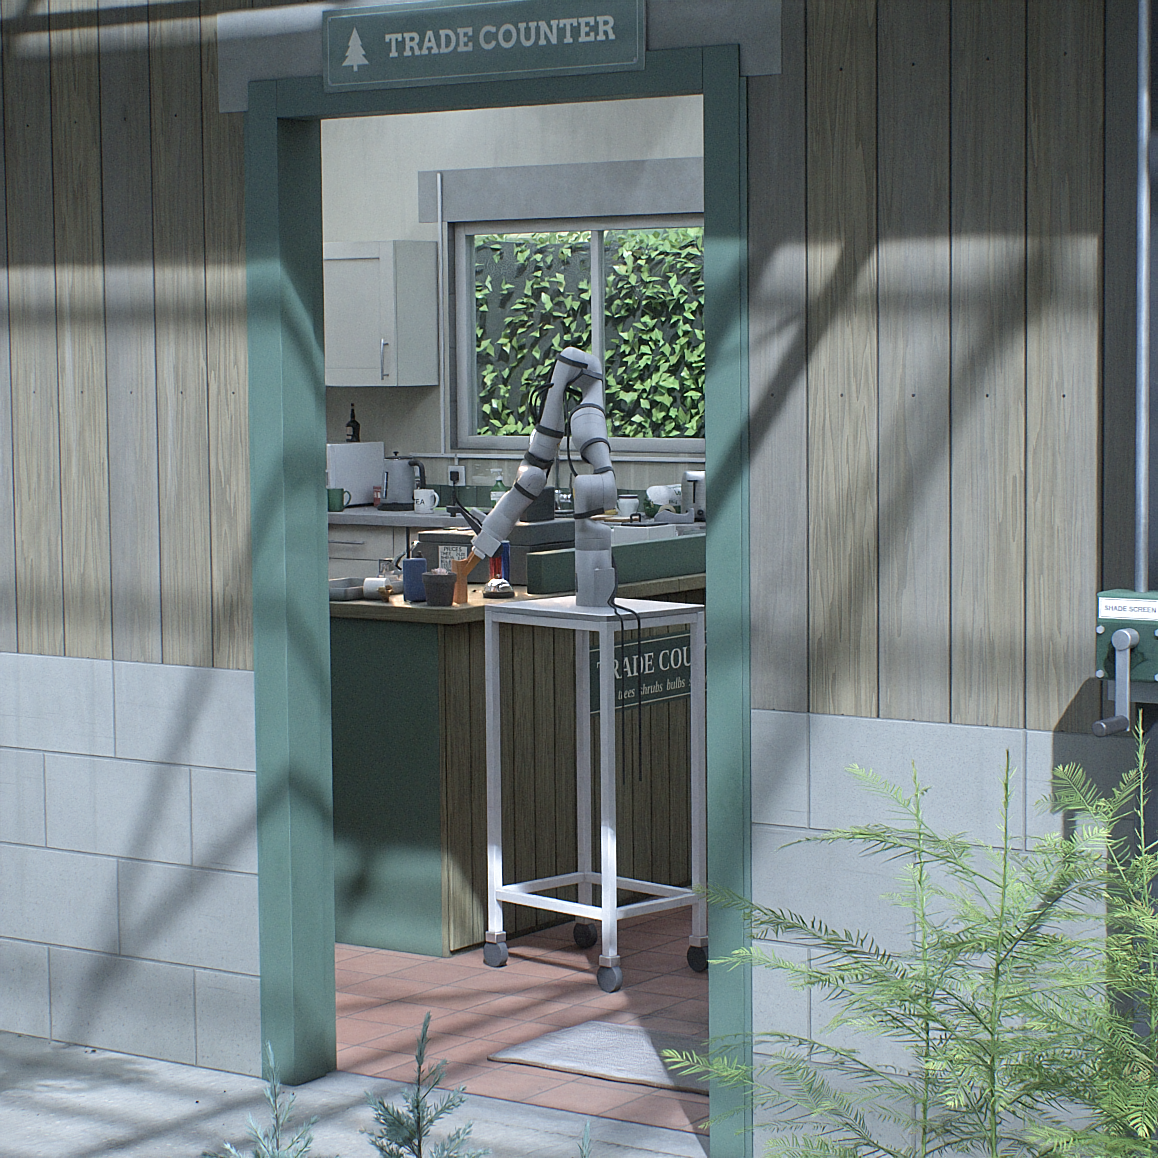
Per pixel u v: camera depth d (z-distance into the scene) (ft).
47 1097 20.234
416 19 19.151
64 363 21.276
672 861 27.460
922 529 17.327
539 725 25.562
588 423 24.144
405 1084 20.518
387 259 38.797
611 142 37.802
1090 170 16.544
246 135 20.090
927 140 17.120
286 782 20.299
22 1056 21.405
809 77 17.543
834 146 17.479
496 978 23.859
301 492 20.280
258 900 20.573
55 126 21.154
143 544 20.959
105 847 21.397
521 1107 19.874
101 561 21.208
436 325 39.580
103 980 21.508
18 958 22.007
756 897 18.185
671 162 37.288
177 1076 20.778
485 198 39.016
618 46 18.259
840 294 17.530
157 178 20.623
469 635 24.671
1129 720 16.652
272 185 19.976
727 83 17.837
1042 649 16.935
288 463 20.153
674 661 27.352
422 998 23.161
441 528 37.449
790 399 17.782
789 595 17.888
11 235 21.493
